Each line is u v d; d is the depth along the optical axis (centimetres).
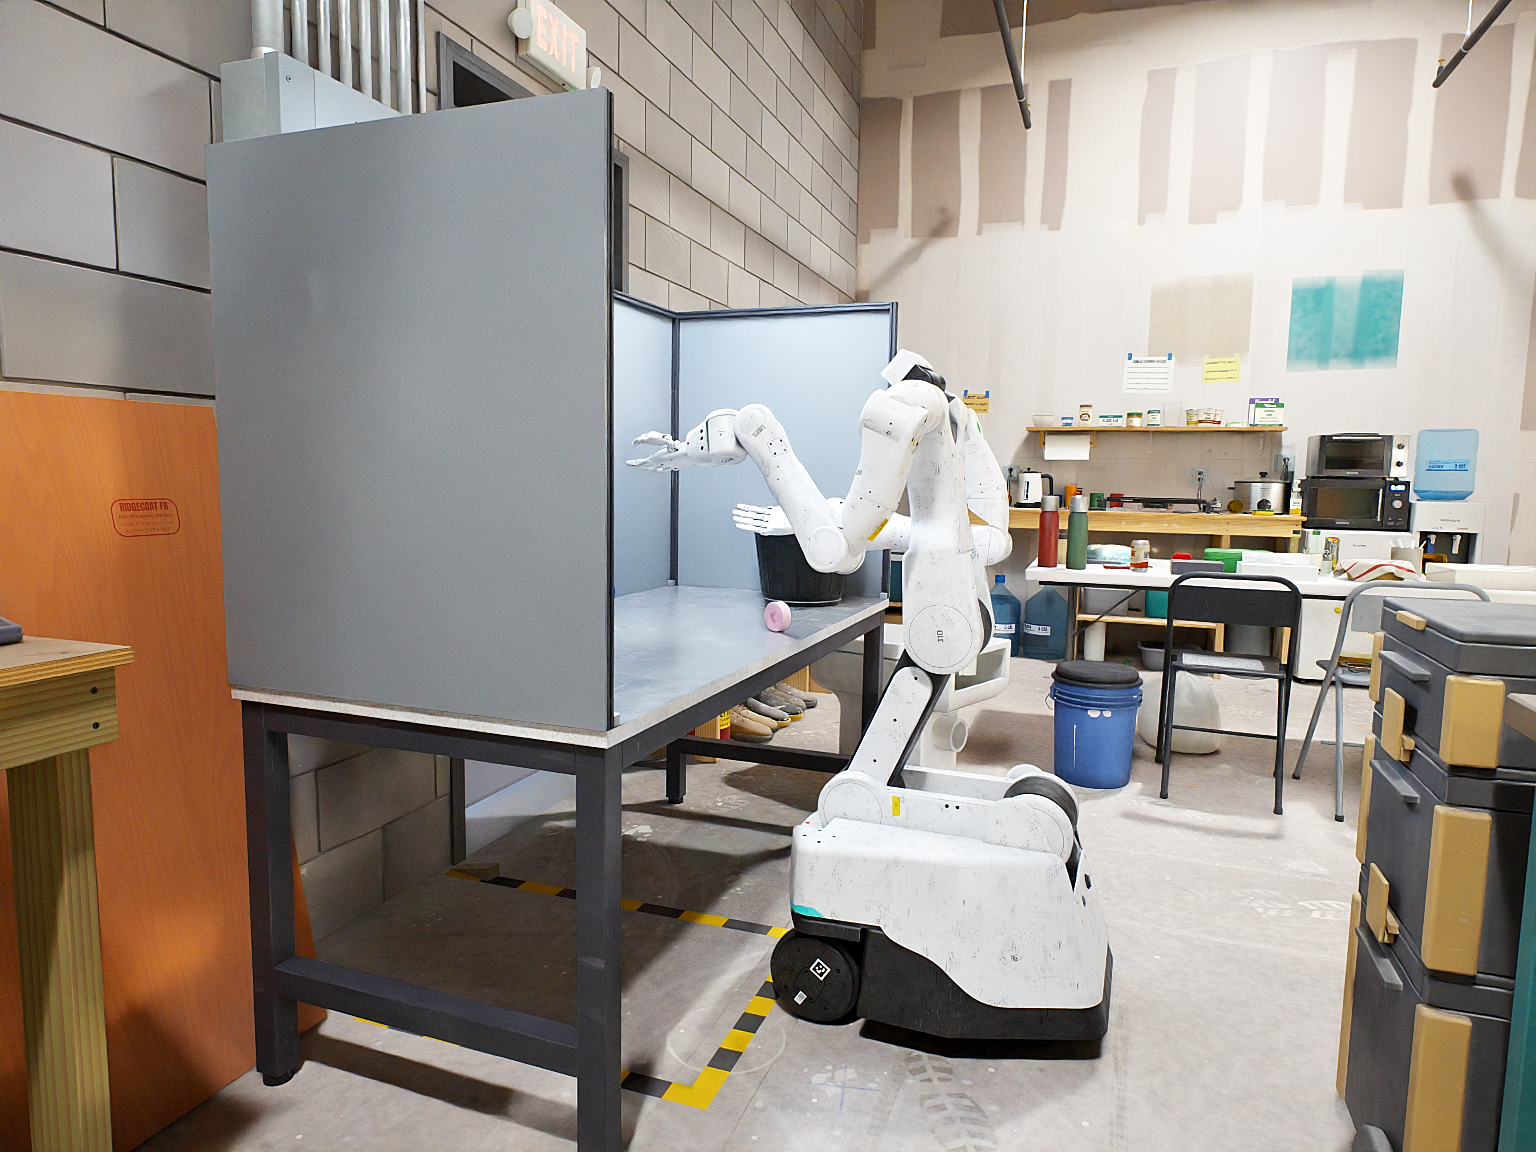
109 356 168.9
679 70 375.3
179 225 180.2
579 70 298.1
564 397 133.8
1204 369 570.3
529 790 327.6
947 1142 158.6
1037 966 178.5
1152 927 236.1
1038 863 180.9
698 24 388.4
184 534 177.0
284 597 155.9
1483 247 519.1
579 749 140.1
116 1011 154.0
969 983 178.1
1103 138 577.3
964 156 605.2
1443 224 524.2
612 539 135.4
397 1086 170.6
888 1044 185.7
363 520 148.6
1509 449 523.6
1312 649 516.5
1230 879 265.4
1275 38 542.7
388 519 146.8
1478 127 515.1
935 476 191.6
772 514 238.1
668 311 300.4
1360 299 540.4
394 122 139.8
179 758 169.9
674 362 308.2
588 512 134.1
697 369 307.2
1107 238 581.6
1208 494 575.9
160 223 176.6
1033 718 439.5
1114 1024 193.8
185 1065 163.2
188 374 183.4
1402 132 526.8
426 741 150.2
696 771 353.3
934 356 622.9
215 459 185.4
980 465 212.6
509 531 139.1
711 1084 172.5
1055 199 589.7
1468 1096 124.6
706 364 305.9
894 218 623.5
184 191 180.8
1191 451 576.9
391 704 150.0
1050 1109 167.4
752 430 188.3
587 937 142.7
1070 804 195.0
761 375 299.6
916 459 191.6
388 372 144.3
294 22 194.9
